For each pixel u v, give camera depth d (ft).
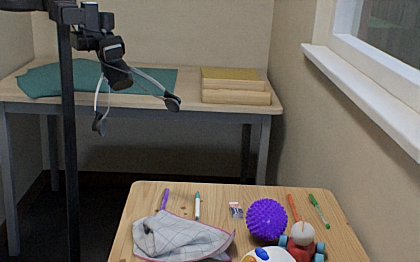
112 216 8.380
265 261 2.740
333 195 4.084
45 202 8.730
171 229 3.253
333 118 4.419
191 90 6.977
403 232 2.906
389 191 3.124
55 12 3.869
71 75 5.112
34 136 8.698
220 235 3.359
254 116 6.509
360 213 3.627
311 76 5.333
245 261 2.816
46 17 8.315
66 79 5.106
